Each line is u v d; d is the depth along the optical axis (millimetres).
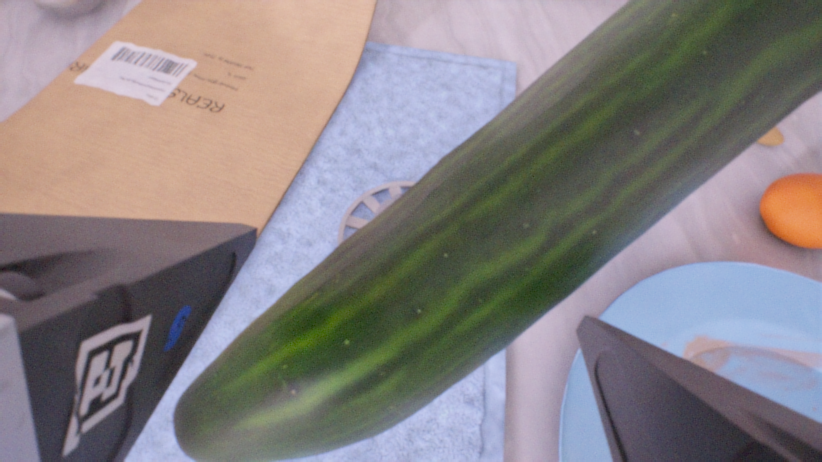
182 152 302
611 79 74
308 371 78
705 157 72
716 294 260
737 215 310
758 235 302
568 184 71
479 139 86
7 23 368
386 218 88
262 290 260
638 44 74
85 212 275
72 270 53
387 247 81
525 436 232
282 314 87
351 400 78
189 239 74
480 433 228
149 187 287
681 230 301
